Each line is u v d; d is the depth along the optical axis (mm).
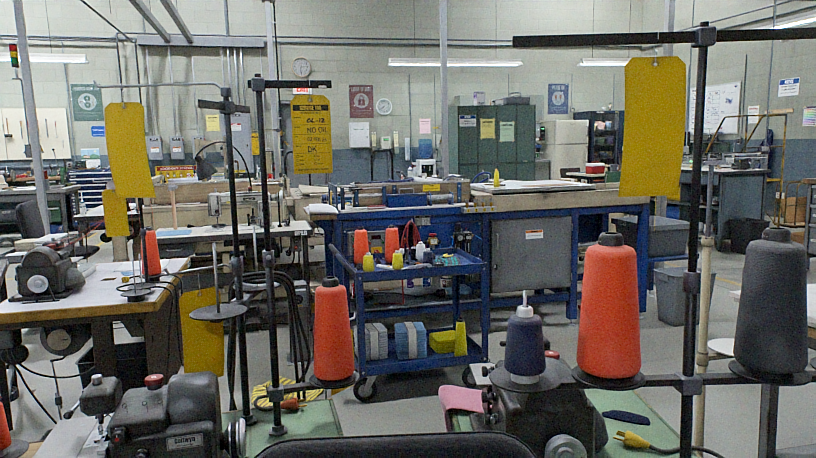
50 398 3387
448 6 11605
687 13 11351
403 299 3995
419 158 11866
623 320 890
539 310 4822
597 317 900
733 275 5855
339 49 11218
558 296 4358
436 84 11751
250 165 10962
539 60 12199
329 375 1272
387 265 3432
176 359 3137
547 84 12310
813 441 2735
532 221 4198
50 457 990
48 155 10275
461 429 1297
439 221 4057
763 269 905
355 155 11552
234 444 1097
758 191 7065
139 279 2823
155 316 2691
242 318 1315
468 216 4103
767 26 7965
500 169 8957
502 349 3959
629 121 883
